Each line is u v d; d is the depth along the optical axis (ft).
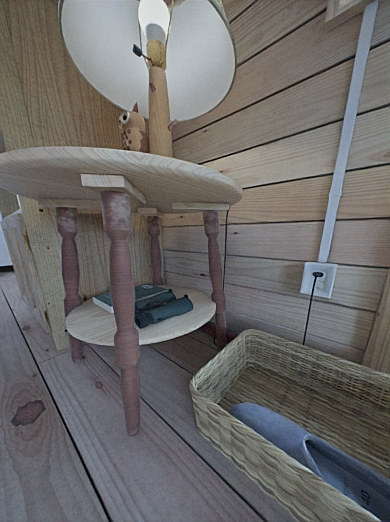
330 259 1.576
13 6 1.382
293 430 1.008
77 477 0.958
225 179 0.981
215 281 1.714
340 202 1.455
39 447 1.092
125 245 0.974
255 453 0.844
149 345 2.106
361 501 0.841
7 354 1.936
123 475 0.967
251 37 1.603
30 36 1.472
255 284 2.075
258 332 1.671
